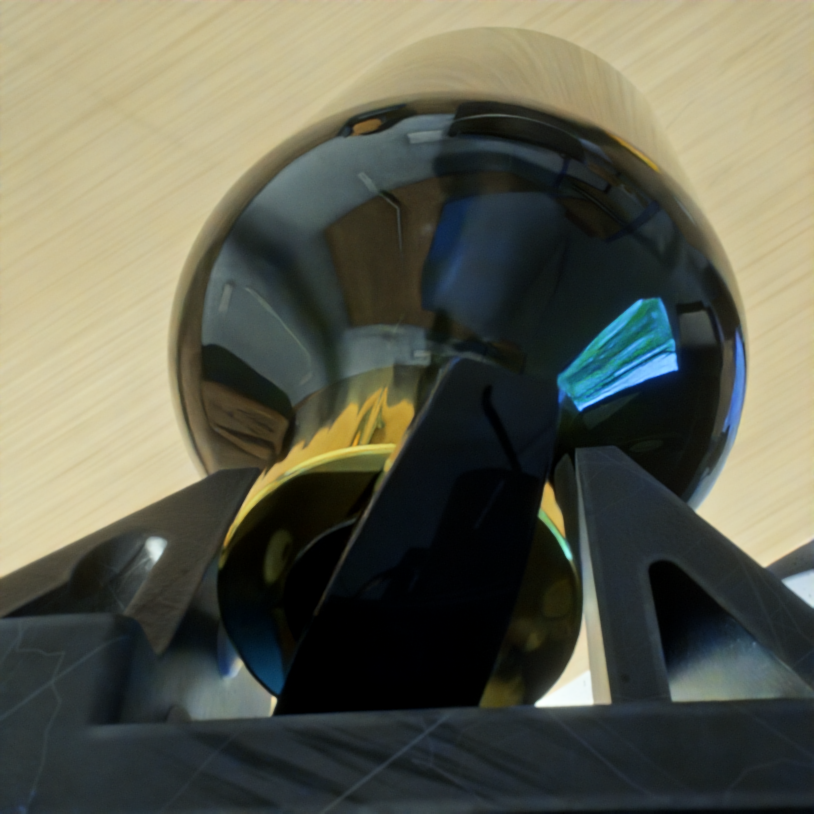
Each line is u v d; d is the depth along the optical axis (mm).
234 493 123
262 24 437
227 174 443
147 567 115
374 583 82
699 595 113
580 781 73
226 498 122
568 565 100
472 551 80
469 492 79
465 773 74
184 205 444
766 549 461
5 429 453
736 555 114
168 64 438
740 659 112
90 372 451
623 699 104
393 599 82
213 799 74
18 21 436
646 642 108
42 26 436
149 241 445
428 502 80
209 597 106
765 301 450
